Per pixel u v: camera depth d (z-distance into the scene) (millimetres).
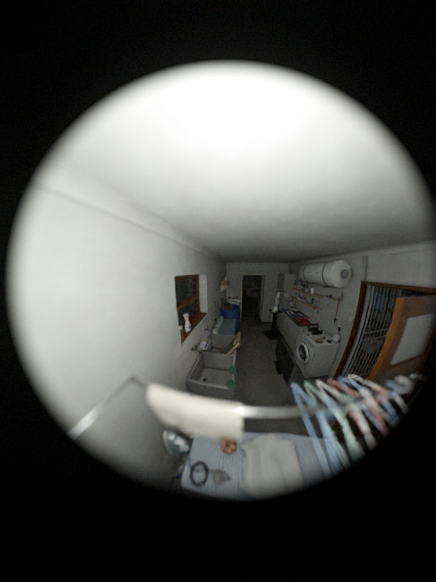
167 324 763
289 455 280
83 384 186
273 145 175
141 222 488
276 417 934
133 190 297
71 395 140
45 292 139
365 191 224
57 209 143
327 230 644
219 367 1406
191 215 572
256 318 4290
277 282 3823
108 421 207
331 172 209
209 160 231
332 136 115
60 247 171
